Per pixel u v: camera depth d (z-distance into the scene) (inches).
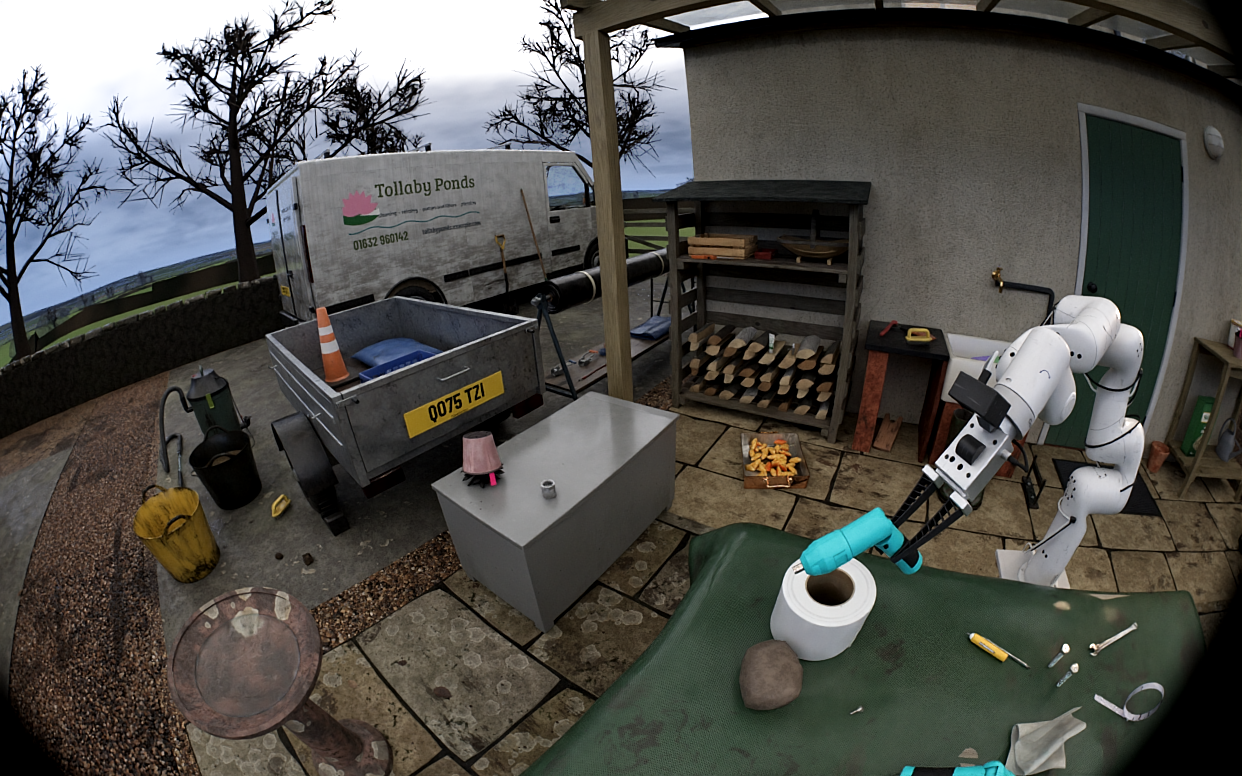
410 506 77.32
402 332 121.42
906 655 16.18
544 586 47.26
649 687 18.42
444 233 179.77
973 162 63.44
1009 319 65.73
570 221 242.57
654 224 285.74
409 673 41.10
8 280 240.48
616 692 18.61
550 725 35.23
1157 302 35.10
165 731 17.29
